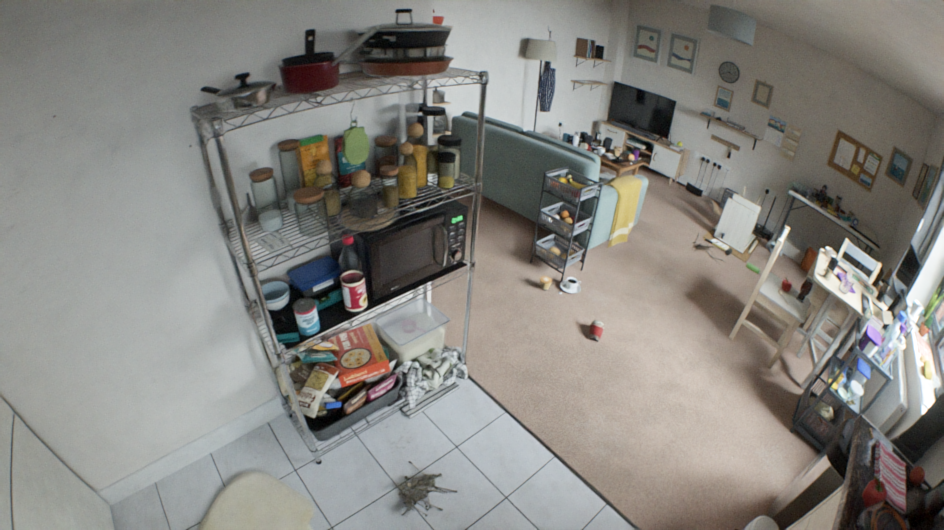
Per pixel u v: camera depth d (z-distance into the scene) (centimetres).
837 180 271.1
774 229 363.7
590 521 158.3
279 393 186.2
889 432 121.1
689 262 307.2
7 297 88.0
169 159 106.2
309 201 109.3
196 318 144.2
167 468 169.8
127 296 120.5
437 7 274.9
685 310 260.1
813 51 222.5
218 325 152.4
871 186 235.1
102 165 92.5
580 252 278.7
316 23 107.7
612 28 396.2
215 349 157.3
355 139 103.6
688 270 298.0
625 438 187.9
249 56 102.5
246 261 106.3
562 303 264.1
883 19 61.9
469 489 172.5
